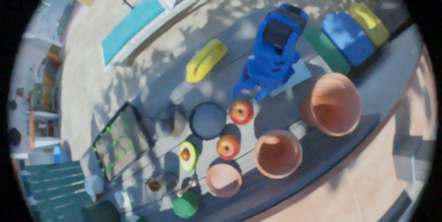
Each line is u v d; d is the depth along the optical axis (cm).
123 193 46.5
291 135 27.6
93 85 178.0
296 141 27.5
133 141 42.5
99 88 172.7
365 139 23.0
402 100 17.9
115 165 43.8
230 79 41.7
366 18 58.4
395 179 16.5
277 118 38.0
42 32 183.9
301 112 34.7
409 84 17.5
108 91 166.1
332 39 67.0
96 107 170.5
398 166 15.6
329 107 33.1
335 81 26.1
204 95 42.9
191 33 144.8
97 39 193.7
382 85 38.7
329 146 31.6
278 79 22.4
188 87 44.2
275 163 33.0
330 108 32.7
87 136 172.1
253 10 132.5
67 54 236.7
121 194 46.7
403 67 28.5
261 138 28.6
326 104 34.1
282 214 22.7
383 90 34.9
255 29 41.5
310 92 25.2
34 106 141.7
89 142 169.7
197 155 37.0
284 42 16.0
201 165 41.2
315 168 27.4
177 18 152.0
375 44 58.7
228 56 42.5
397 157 15.9
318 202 21.5
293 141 29.0
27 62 131.4
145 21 119.3
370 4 85.5
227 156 33.6
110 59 127.7
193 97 43.6
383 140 19.0
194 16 146.9
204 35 141.5
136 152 41.9
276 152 36.4
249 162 38.4
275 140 36.8
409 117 16.6
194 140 42.3
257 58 20.0
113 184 48.5
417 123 15.2
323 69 36.1
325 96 32.7
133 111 42.5
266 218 23.4
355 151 22.4
